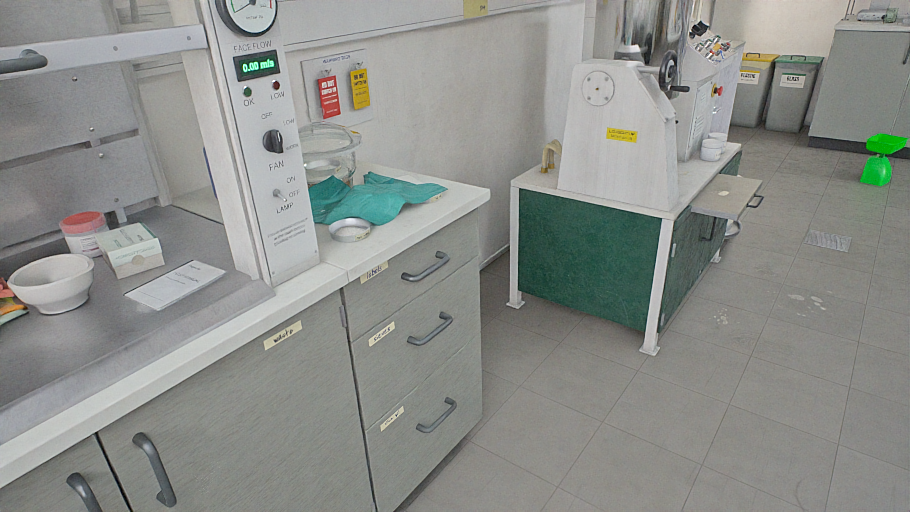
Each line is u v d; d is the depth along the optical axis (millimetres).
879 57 3938
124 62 1258
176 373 865
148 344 884
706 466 1769
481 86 2539
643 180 2001
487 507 1669
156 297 1014
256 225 986
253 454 1076
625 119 1951
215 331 942
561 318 2514
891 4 4351
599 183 2108
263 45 910
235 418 1019
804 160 4197
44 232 1208
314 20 1688
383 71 2031
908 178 3803
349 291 1179
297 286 1062
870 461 1760
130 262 1092
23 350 895
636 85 1882
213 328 945
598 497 1684
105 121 1248
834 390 2044
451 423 1688
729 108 3626
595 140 2049
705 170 2351
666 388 2088
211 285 1054
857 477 1710
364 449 1362
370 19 1861
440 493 1719
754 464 1768
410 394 1467
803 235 3129
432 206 1378
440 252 1393
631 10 1972
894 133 4057
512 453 1846
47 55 690
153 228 1298
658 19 1965
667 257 2060
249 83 907
